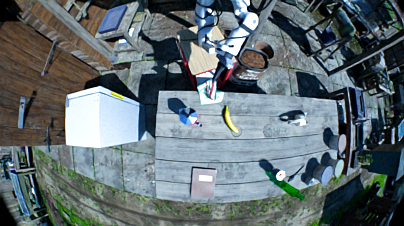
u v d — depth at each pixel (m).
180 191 0.731
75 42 0.921
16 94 0.285
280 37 1.797
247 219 1.348
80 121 0.727
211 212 1.380
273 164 0.755
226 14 1.863
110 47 1.517
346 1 1.136
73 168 1.431
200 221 1.356
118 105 1.009
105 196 1.383
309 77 1.683
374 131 1.474
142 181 1.449
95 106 0.746
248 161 0.773
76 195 1.321
